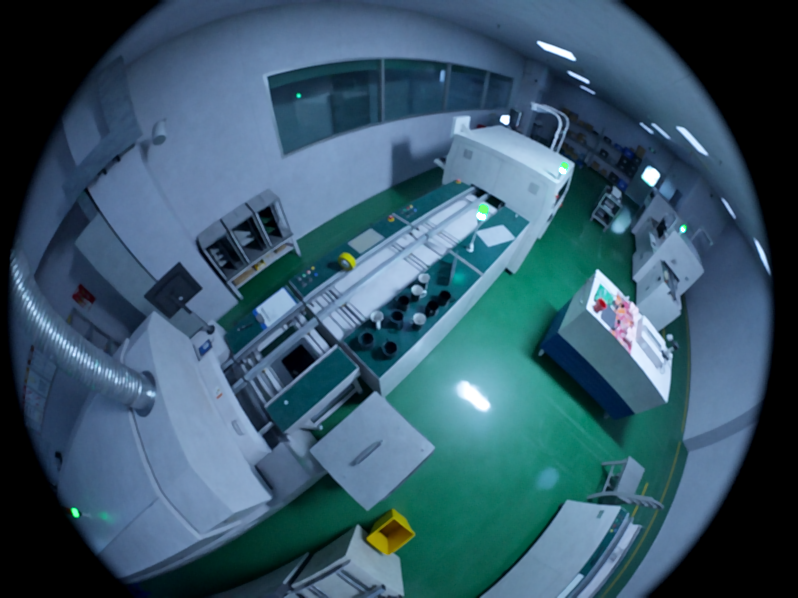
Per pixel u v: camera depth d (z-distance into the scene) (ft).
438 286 5.731
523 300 9.144
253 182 7.138
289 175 8.111
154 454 1.841
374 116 14.441
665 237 6.715
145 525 1.061
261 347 5.432
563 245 11.174
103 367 1.393
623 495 3.249
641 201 17.292
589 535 2.606
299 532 4.766
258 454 3.490
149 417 2.119
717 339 4.295
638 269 9.395
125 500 1.116
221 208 6.785
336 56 5.209
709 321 5.701
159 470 1.734
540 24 2.423
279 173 7.712
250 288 9.247
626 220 14.399
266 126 5.898
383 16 4.317
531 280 9.714
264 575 3.374
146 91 1.722
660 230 8.027
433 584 3.820
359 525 5.077
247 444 3.548
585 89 12.948
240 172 6.453
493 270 6.912
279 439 4.261
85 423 1.490
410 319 5.265
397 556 4.298
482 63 9.203
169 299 3.622
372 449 2.456
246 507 2.227
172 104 2.819
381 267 6.004
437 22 5.416
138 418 2.055
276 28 2.976
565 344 6.472
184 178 4.901
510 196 7.332
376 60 6.452
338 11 3.404
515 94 14.013
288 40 3.649
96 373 1.237
